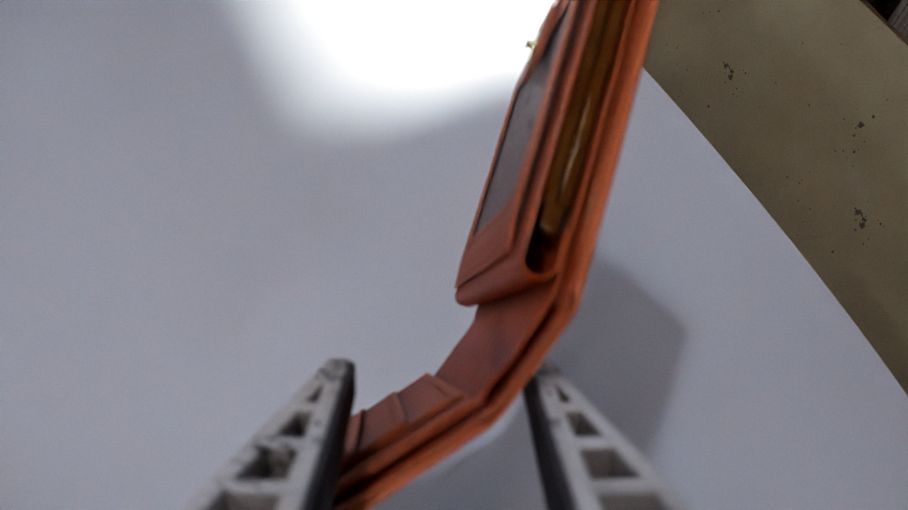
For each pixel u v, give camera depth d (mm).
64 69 391
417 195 365
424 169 374
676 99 1122
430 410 132
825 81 890
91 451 278
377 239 348
